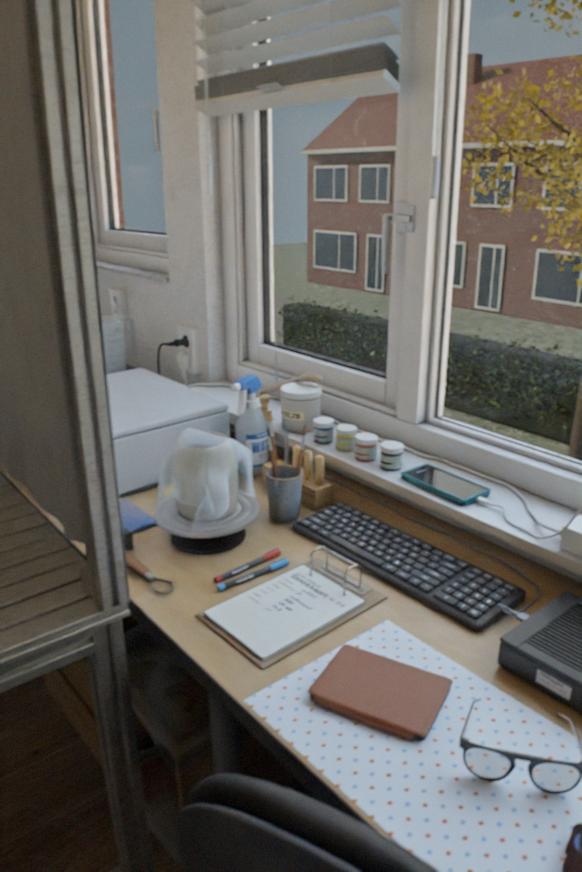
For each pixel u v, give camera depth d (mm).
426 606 1086
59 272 794
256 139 1677
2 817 1530
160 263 2117
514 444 1299
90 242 800
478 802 733
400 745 813
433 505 1232
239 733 1109
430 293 1350
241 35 1483
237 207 1758
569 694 858
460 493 1221
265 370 1826
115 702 1041
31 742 1750
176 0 1651
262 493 1482
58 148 745
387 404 1530
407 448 1449
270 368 1826
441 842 687
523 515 1169
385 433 1514
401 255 1398
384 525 1291
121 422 1457
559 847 678
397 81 1214
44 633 912
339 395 1617
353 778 767
